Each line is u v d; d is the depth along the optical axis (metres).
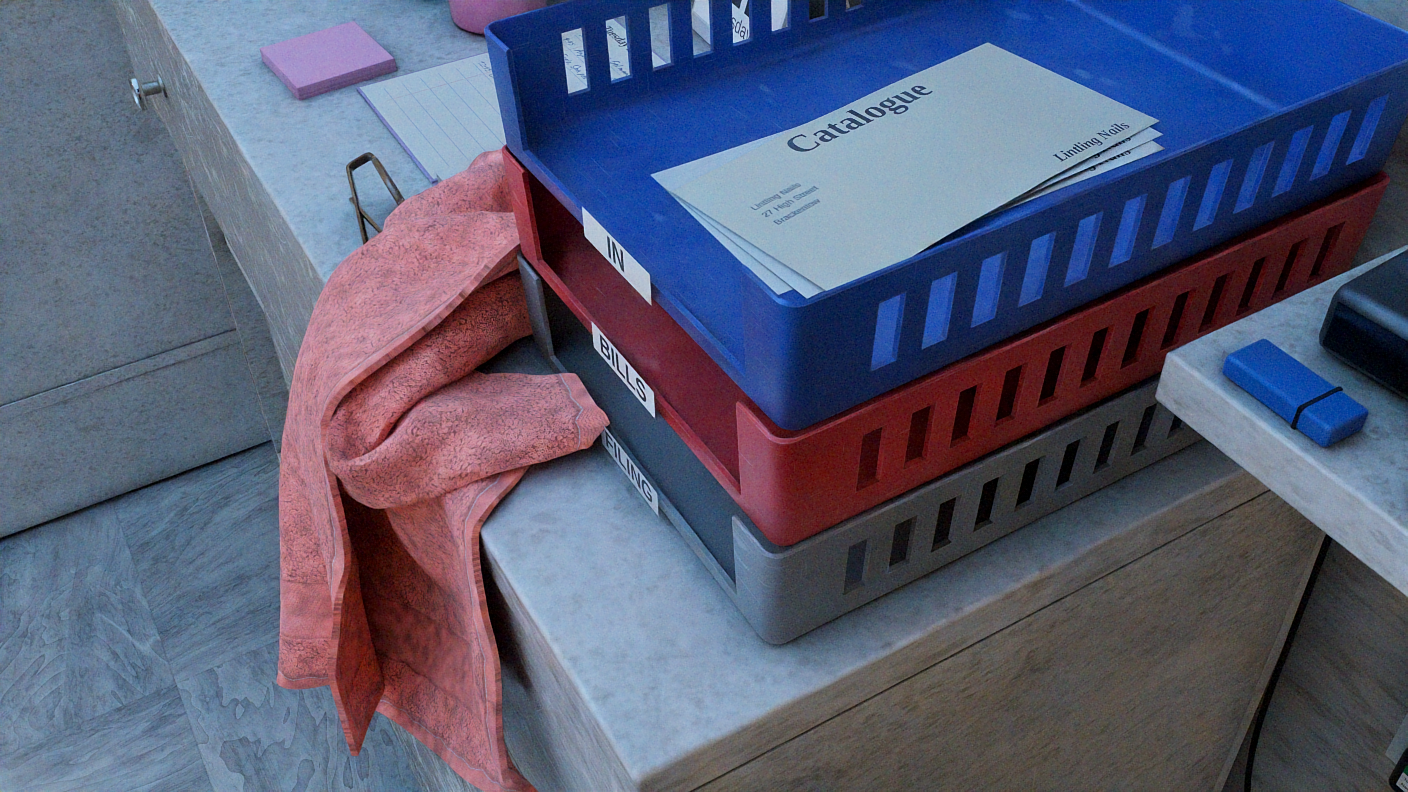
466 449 0.661
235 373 1.909
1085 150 0.638
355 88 0.979
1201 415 0.516
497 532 0.647
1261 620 0.800
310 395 0.715
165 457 1.931
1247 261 0.601
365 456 0.661
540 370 0.737
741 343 0.539
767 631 0.584
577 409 0.678
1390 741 0.822
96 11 1.535
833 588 0.582
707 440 0.592
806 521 0.541
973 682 0.650
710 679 0.580
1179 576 0.702
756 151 0.642
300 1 1.089
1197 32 0.694
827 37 0.729
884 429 0.532
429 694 0.810
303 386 0.727
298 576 0.814
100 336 1.770
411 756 1.434
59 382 1.778
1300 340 0.524
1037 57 0.714
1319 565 0.756
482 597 0.658
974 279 0.503
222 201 1.155
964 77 0.694
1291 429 0.487
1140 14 0.722
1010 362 0.548
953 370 0.531
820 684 0.578
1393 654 0.796
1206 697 0.828
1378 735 0.830
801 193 0.614
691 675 0.582
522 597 0.618
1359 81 0.566
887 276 0.474
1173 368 0.520
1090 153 0.636
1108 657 0.715
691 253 0.586
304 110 0.956
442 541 0.715
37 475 1.841
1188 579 0.710
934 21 0.747
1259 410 0.495
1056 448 0.608
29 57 1.527
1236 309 0.623
